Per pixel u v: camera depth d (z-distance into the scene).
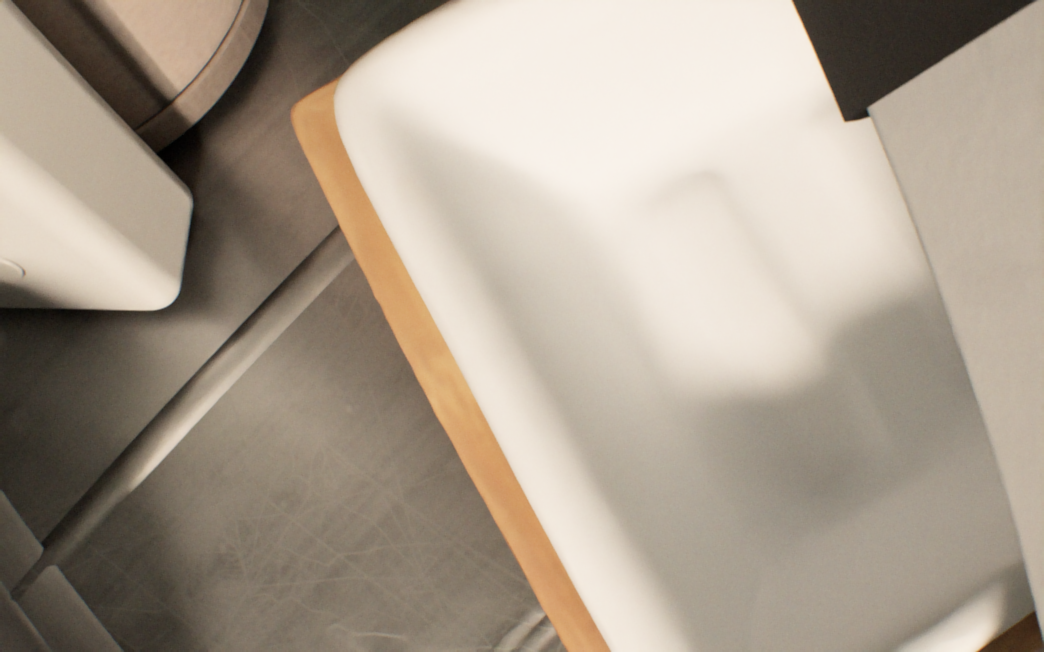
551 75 0.125
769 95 0.138
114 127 0.136
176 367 0.164
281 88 0.176
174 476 0.160
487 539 0.152
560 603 0.111
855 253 0.133
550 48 0.122
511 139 0.128
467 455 0.117
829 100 0.138
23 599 0.156
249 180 0.172
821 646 0.101
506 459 0.116
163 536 0.157
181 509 0.158
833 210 0.134
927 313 0.128
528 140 0.130
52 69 0.119
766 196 0.136
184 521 0.158
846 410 0.125
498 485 0.115
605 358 0.122
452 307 0.108
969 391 0.126
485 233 0.117
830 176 0.135
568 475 0.103
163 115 0.164
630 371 0.126
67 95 0.123
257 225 0.169
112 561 0.157
